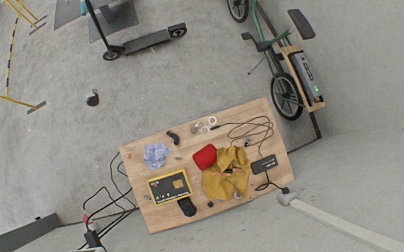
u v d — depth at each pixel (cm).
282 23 174.8
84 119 180.4
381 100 91.5
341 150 109.4
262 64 195.3
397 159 52.2
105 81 186.5
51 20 196.3
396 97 76.6
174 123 183.4
